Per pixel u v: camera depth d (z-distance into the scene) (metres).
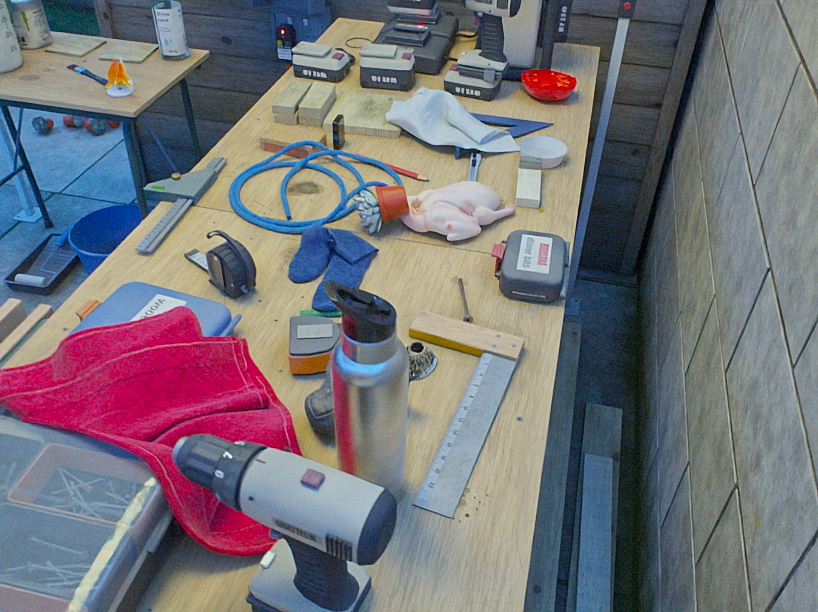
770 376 0.994
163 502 0.710
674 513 1.412
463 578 0.734
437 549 0.759
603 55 2.108
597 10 2.038
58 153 3.112
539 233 1.133
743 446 1.058
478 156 1.384
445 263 1.137
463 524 0.782
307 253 1.133
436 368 0.961
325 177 1.326
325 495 0.581
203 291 1.070
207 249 1.149
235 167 1.346
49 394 0.873
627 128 2.224
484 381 0.934
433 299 1.069
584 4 2.036
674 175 2.176
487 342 0.977
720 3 1.913
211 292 1.069
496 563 0.748
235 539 0.754
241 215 1.214
